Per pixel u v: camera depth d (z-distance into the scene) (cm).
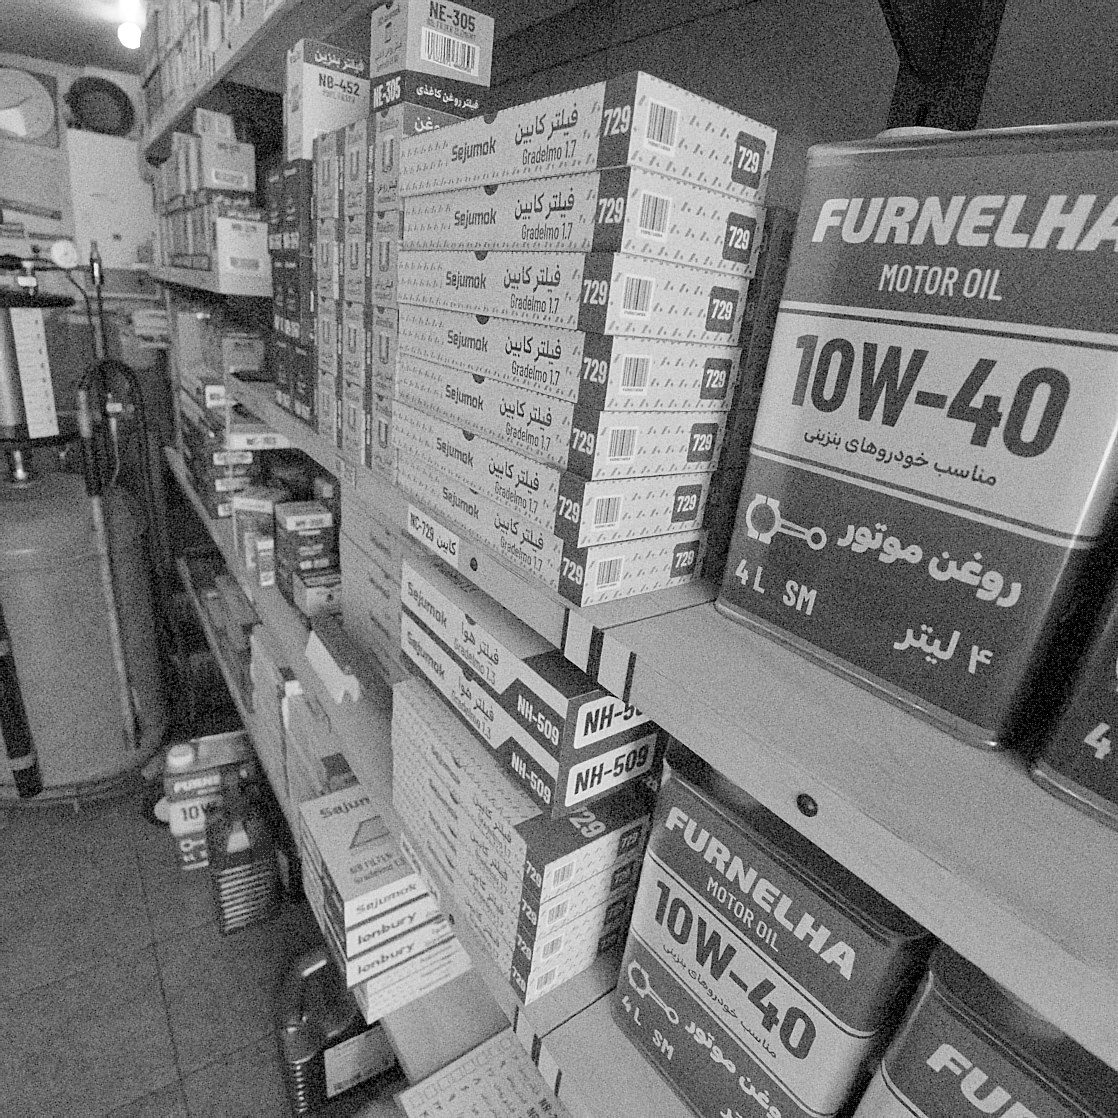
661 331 35.2
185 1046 104.5
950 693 30.2
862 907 33.6
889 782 26.7
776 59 47.7
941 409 28.8
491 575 45.7
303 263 69.9
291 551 106.7
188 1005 110.8
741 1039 40.7
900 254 29.2
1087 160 23.4
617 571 39.8
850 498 32.8
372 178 53.6
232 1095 98.8
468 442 45.6
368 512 87.5
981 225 26.5
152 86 144.9
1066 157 23.8
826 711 31.3
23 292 117.2
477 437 44.6
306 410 77.5
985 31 35.4
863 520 32.5
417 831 65.7
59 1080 96.8
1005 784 27.3
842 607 34.0
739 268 37.1
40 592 116.9
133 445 209.1
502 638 47.6
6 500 117.1
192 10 100.5
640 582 41.4
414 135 46.3
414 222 49.0
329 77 64.9
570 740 42.8
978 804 25.9
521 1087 77.9
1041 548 26.5
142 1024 106.7
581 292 34.1
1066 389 25.1
